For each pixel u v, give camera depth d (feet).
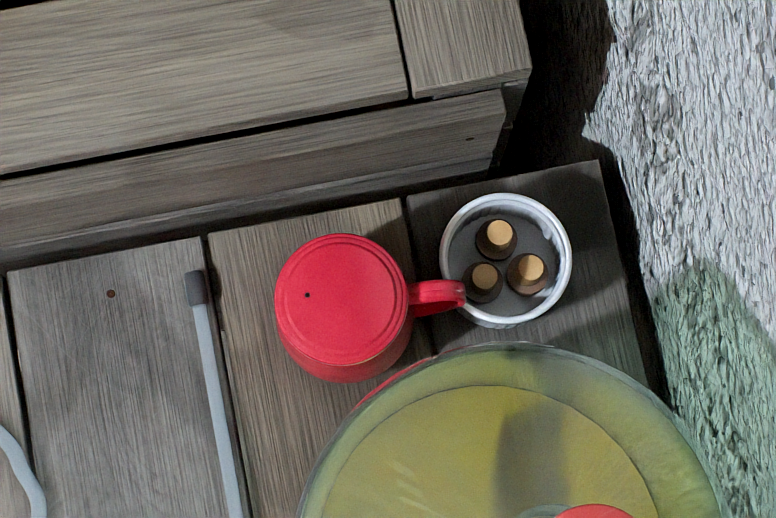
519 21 3.381
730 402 3.249
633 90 3.500
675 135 3.317
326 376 3.466
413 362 3.643
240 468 3.598
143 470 3.596
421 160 3.701
